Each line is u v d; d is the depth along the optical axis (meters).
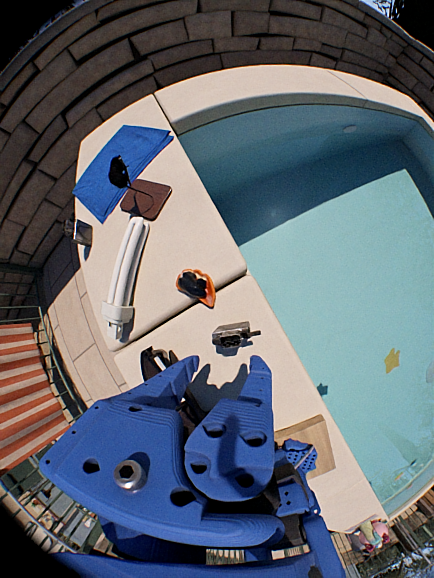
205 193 0.177
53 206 0.394
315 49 0.276
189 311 0.170
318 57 0.331
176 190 0.173
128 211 0.164
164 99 0.178
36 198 0.260
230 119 0.234
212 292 0.164
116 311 0.130
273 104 0.227
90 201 0.156
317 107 0.260
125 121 0.169
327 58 0.335
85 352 0.596
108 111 0.261
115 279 0.137
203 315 0.170
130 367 0.158
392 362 0.278
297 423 0.172
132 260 0.152
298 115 0.279
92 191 0.156
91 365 0.595
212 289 0.164
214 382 0.167
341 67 0.391
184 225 0.172
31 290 0.535
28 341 0.321
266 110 0.240
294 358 0.176
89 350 0.601
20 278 0.389
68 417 0.511
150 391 0.050
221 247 0.174
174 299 0.168
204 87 0.187
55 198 0.372
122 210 0.165
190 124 0.204
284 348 0.175
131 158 0.164
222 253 0.174
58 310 0.580
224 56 0.275
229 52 0.262
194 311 0.170
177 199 0.172
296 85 0.206
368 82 0.252
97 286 0.158
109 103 0.232
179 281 0.157
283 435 0.157
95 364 0.600
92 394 0.578
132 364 0.158
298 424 0.169
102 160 0.158
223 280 0.175
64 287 0.595
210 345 0.169
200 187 0.176
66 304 0.592
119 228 0.164
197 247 0.172
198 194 0.175
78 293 0.610
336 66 0.391
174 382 0.063
